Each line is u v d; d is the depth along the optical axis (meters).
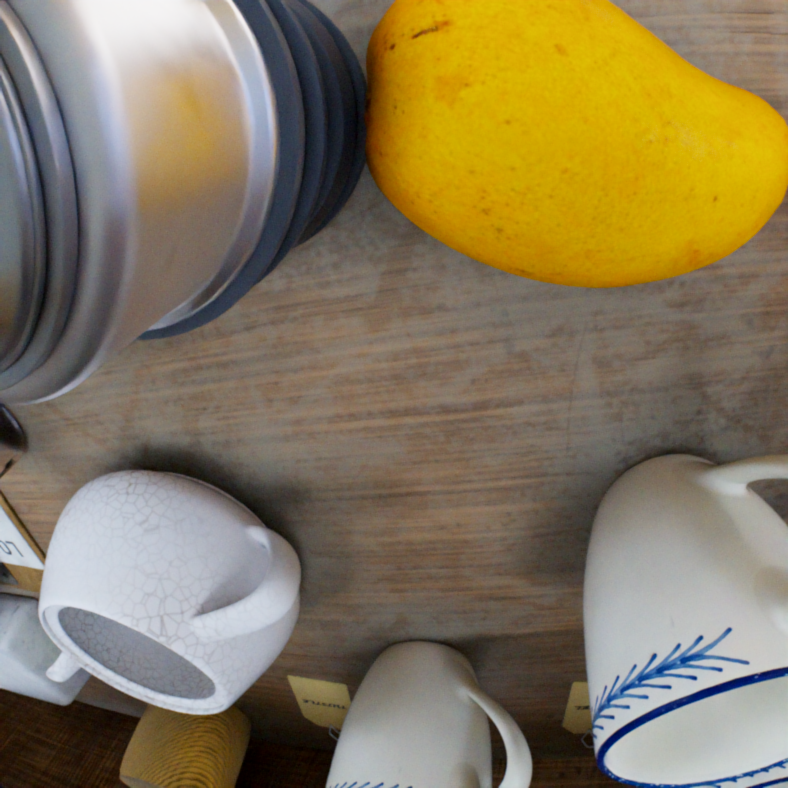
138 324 0.071
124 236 0.054
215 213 0.075
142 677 0.225
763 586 0.113
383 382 0.191
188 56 0.059
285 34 0.088
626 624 0.133
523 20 0.078
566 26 0.078
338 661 0.309
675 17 0.112
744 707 0.150
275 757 0.416
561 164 0.087
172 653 0.250
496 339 0.175
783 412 0.173
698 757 0.144
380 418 0.200
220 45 0.069
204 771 0.325
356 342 0.183
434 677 0.251
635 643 0.126
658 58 0.084
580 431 0.191
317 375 0.193
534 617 0.257
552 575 0.237
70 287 0.055
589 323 0.167
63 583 0.169
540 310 0.167
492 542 0.229
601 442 0.192
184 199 0.064
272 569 0.167
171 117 0.056
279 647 0.216
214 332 0.189
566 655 0.275
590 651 0.148
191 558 0.182
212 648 0.177
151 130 0.052
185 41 0.059
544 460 0.200
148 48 0.051
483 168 0.091
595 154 0.086
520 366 0.180
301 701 0.353
